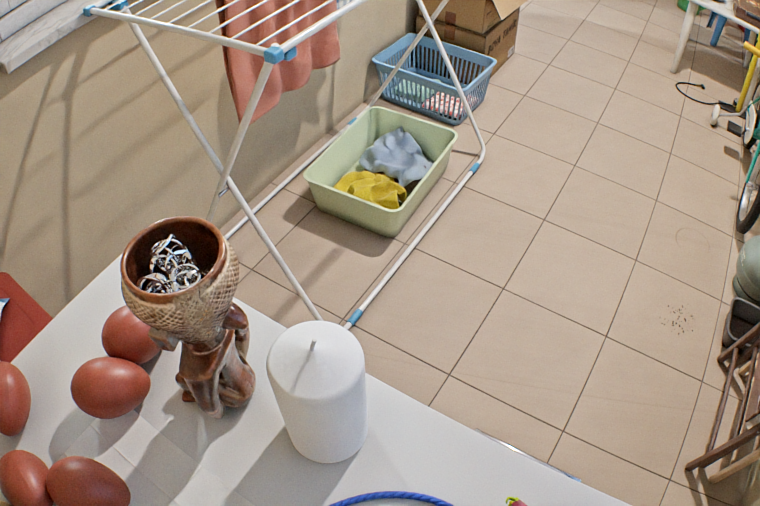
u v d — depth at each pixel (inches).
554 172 77.61
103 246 54.88
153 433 19.03
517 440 51.86
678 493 46.10
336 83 80.37
